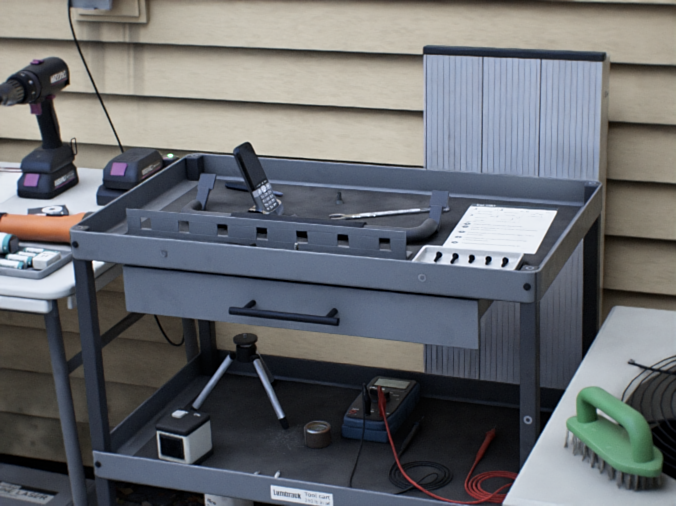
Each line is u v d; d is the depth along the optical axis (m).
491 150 2.649
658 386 2.045
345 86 2.821
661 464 1.787
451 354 2.773
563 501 1.784
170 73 2.941
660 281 2.727
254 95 2.887
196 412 2.531
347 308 2.241
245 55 2.881
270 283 2.273
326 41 2.802
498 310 2.719
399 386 2.671
